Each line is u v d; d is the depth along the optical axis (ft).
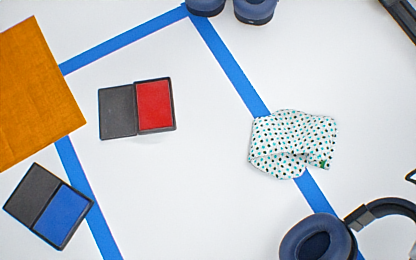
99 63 2.545
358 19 2.559
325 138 2.183
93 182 2.287
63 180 2.300
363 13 2.573
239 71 2.474
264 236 2.140
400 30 2.518
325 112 2.357
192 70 2.493
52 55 2.582
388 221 2.127
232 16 2.611
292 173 2.218
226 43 2.545
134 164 2.311
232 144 2.321
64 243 2.128
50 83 2.512
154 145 2.343
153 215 2.208
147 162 2.311
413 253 1.043
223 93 2.431
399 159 2.238
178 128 2.371
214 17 2.615
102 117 2.408
